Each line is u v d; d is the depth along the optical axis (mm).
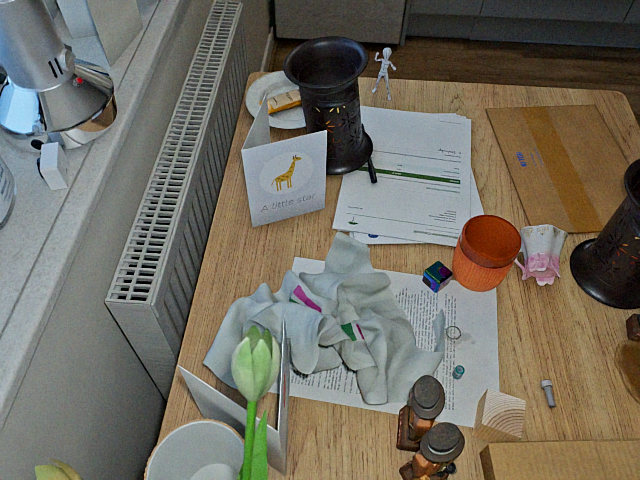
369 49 2385
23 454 642
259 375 322
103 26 823
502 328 732
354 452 632
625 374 692
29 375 643
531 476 580
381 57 2350
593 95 1033
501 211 857
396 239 816
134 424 1007
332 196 873
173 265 855
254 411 343
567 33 2378
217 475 613
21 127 711
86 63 769
